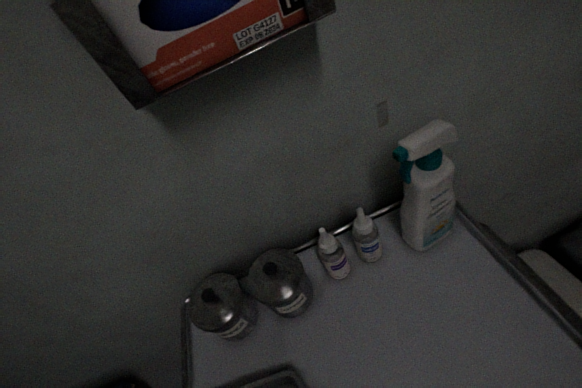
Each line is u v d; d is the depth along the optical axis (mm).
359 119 457
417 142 355
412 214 454
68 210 427
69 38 295
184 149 411
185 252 557
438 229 482
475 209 740
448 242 510
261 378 473
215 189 474
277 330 513
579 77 525
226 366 503
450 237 514
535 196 779
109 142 376
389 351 438
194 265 590
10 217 410
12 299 518
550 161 684
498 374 382
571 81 526
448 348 417
